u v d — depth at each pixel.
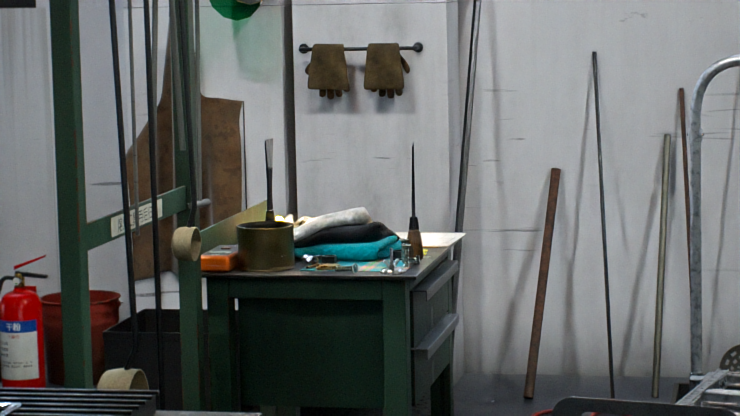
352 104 6.420
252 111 6.486
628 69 6.489
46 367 6.938
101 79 6.834
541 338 6.642
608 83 6.507
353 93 6.415
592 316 6.602
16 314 6.249
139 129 6.565
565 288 6.608
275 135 6.480
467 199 6.638
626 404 4.201
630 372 6.598
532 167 6.585
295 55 6.438
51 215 6.923
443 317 4.449
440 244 4.356
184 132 3.916
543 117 6.559
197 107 3.845
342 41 6.403
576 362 6.629
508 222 6.620
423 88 6.370
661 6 6.447
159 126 6.467
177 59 3.680
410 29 6.357
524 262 6.625
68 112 3.250
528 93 6.560
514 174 6.599
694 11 6.429
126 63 6.549
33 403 2.668
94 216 6.893
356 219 4.238
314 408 6.202
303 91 6.446
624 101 6.503
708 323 6.531
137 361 6.124
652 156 6.506
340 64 6.317
